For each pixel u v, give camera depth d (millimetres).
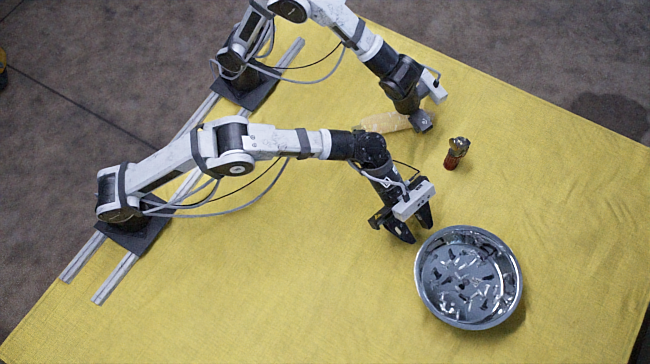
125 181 992
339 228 1157
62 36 2285
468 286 1082
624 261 1115
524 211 1165
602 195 1177
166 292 1105
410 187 1063
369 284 1104
